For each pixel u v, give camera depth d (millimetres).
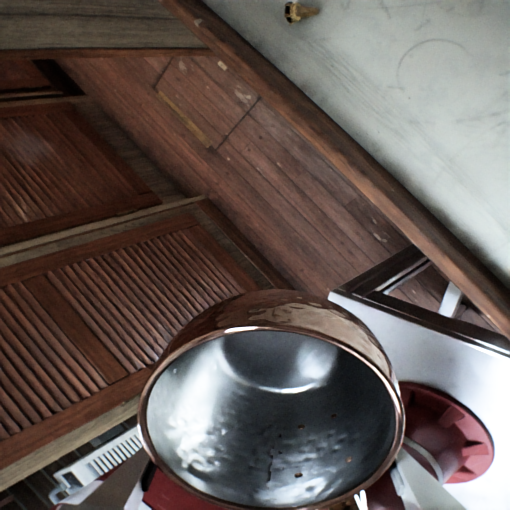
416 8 385
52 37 727
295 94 469
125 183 1797
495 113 386
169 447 196
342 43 434
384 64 421
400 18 396
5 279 1289
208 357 262
